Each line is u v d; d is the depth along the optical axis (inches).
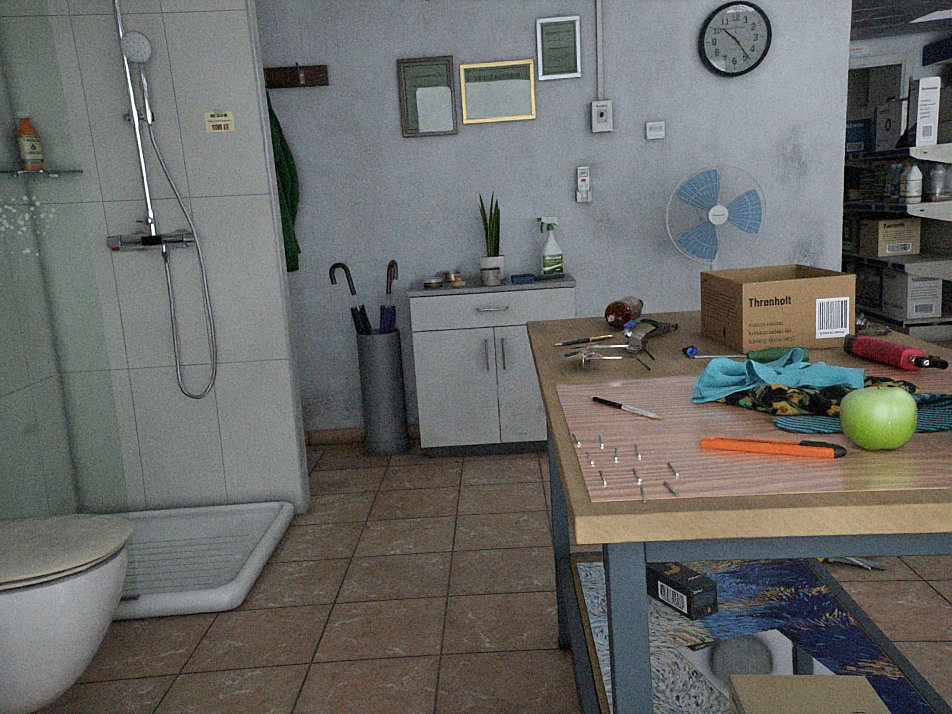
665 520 36.95
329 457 168.12
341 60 164.70
